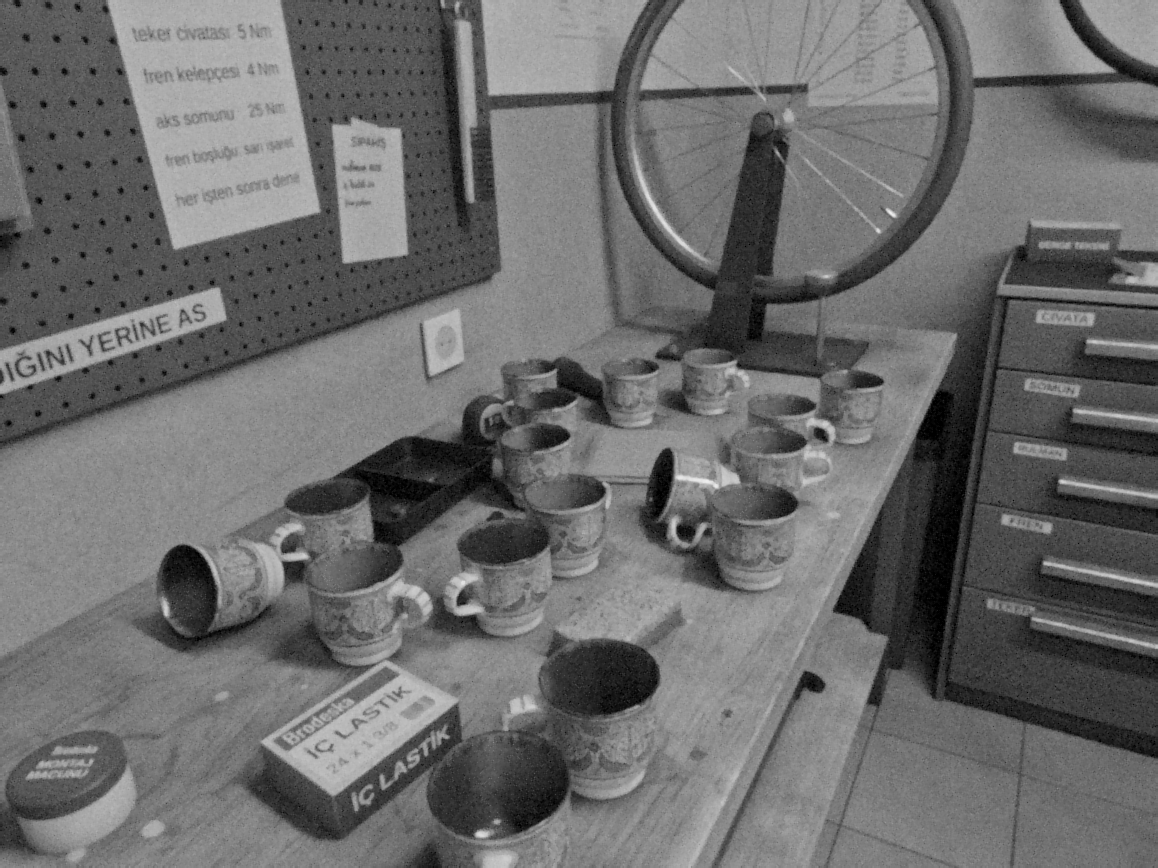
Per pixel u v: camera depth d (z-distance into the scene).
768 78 2.071
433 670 0.729
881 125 1.986
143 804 0.600
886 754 1.807
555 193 1.491
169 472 0.897
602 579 0.856
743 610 0.796
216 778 0.621
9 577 0.769
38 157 0.713
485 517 0.991
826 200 2.105
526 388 1.218
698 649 0.743
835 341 1.574
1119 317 1.492
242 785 0.613
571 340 1.625
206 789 0.611
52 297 0.741
